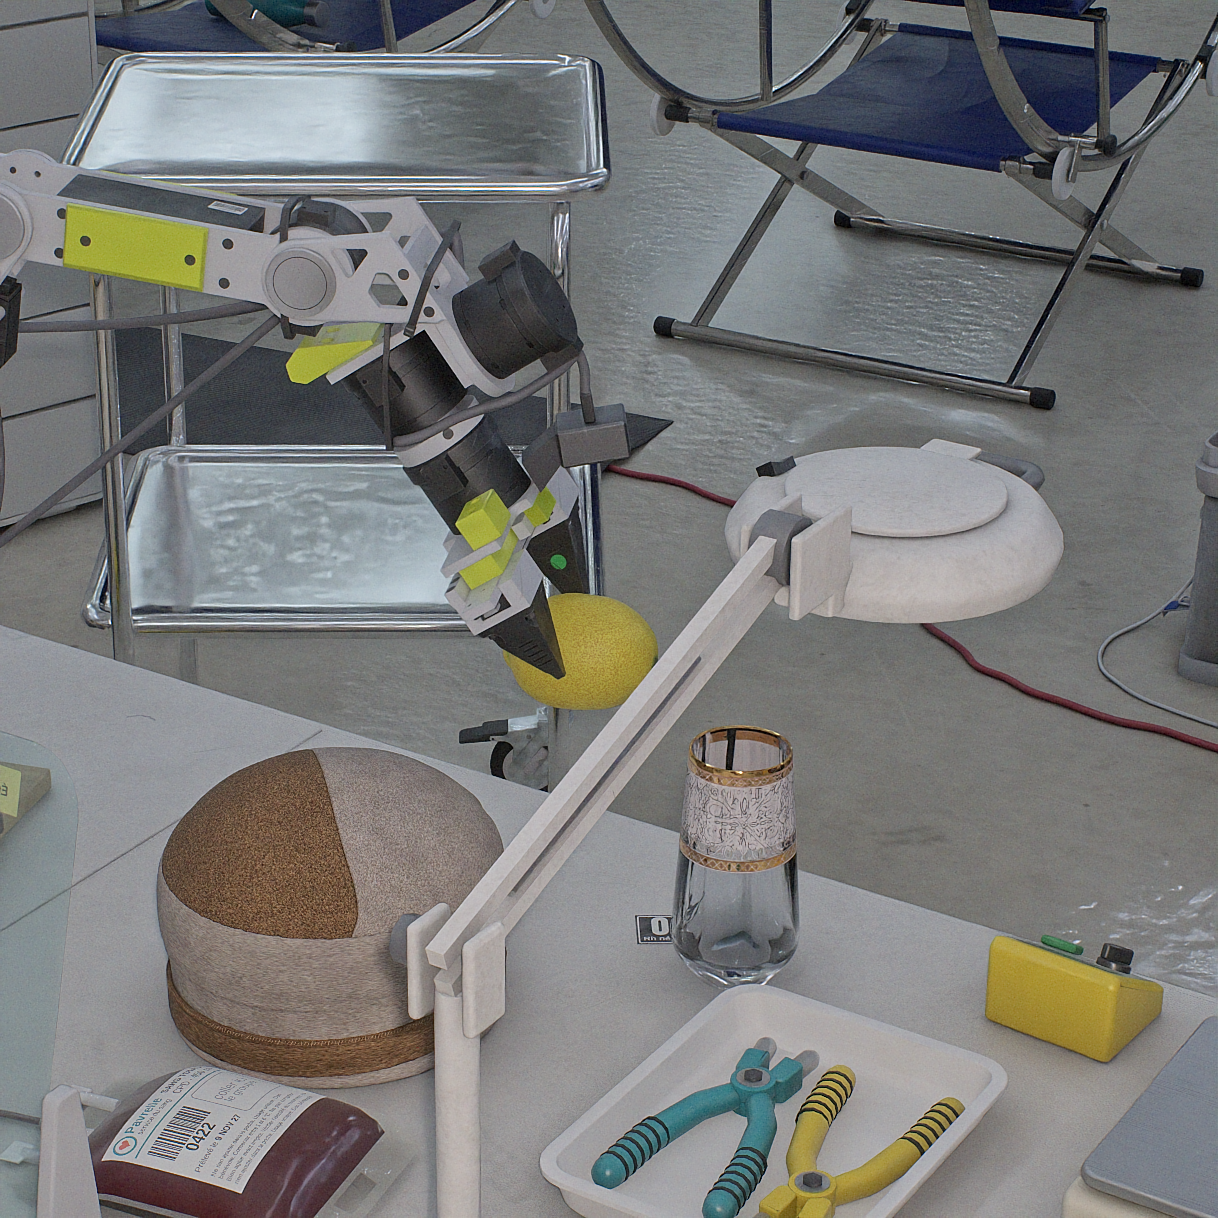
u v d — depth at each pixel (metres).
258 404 4.799
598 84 3.116
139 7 5.764
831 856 3.501
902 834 3.551
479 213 5.759
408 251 1.748
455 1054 1.267
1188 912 3.393
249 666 3.947
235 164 2.865
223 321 5.181
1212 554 3.862
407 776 1.757
